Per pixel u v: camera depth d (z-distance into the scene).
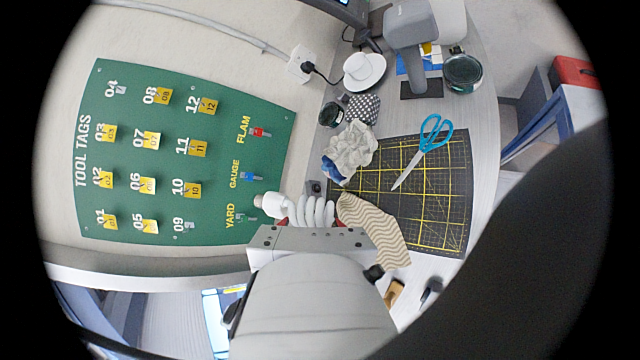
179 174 0.237
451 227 0.186
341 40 0.461
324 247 0.113
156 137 0.173
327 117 0.417
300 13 0.331
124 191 0.137
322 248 0.112
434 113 0.221
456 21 0.115
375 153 0.321
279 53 0.326
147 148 0.172
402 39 0.122
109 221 0.097
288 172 0.467
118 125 0.107
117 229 0.118
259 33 0.281
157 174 0.198
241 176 0.348
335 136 0.393
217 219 0.317
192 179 0.261
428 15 0.073
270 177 0.409
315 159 0.480
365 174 0.335
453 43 0.167
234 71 0.280
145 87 0.132
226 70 0.265
